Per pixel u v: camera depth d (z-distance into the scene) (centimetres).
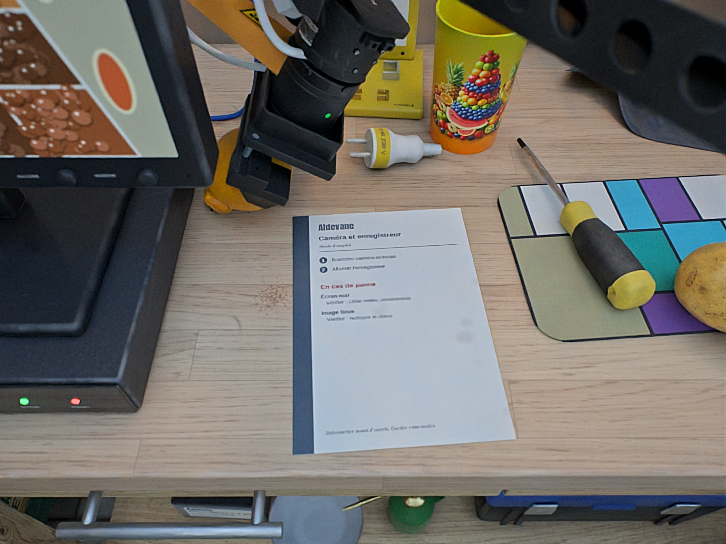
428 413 38.2
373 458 36.4
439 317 42.8
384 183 51.5
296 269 45.5
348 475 35.9
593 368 40.3
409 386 39.4
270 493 47.8
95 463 36.2
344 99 39.5
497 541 98.0
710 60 18.5
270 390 39.2
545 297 43.7
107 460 36.3
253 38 37.3
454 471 36.0
